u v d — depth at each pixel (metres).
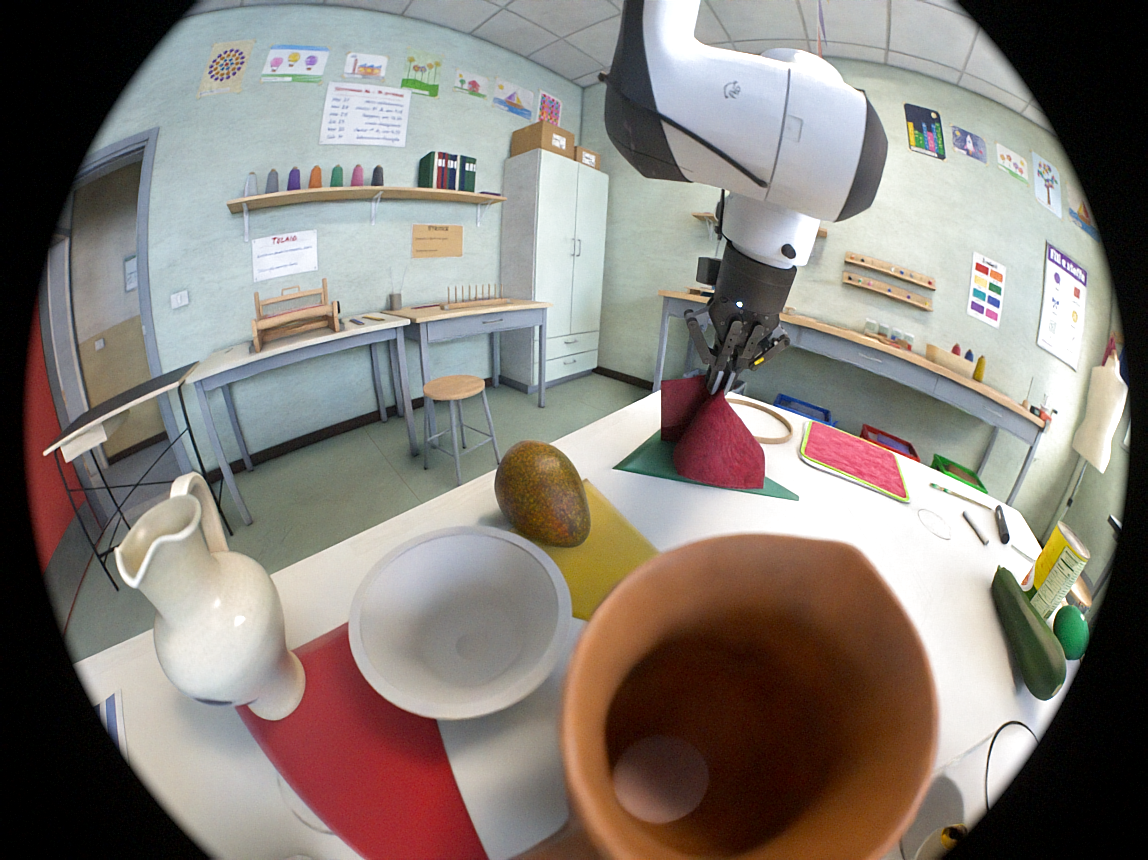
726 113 0.112
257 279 1.185
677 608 0.093
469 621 0.191
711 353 0.344
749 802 0.071
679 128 0.130
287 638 0.143
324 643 0.151
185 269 0.783
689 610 0.096
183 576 0.060
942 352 0.972
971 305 0.975
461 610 0.195
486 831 0.077
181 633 0.052
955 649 0.110
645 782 0.104
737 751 0.101
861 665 0.060
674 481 0.365
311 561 0.211
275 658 0.091
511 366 2.759
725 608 0.097
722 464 0.364
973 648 0.099
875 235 1.359
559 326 2.657
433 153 1.561
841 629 0.073
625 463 0.395
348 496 1.371
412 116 1.469
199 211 0.724
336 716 0.111
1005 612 0.094
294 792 0.057
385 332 1.421
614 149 2.414
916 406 1.459
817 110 0.087
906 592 0.185
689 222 2.255
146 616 0.363
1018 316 0.682
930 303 1.211
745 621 0.097
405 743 0.111
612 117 0.145
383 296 1.884
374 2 0.708
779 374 2.158
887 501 0.316
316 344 1.163
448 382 1.544
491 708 0.107
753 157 0.125
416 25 1.059
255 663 0.076
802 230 0.199
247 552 0.899
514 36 1.449
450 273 2.213
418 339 1.601
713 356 0.344
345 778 0.080
